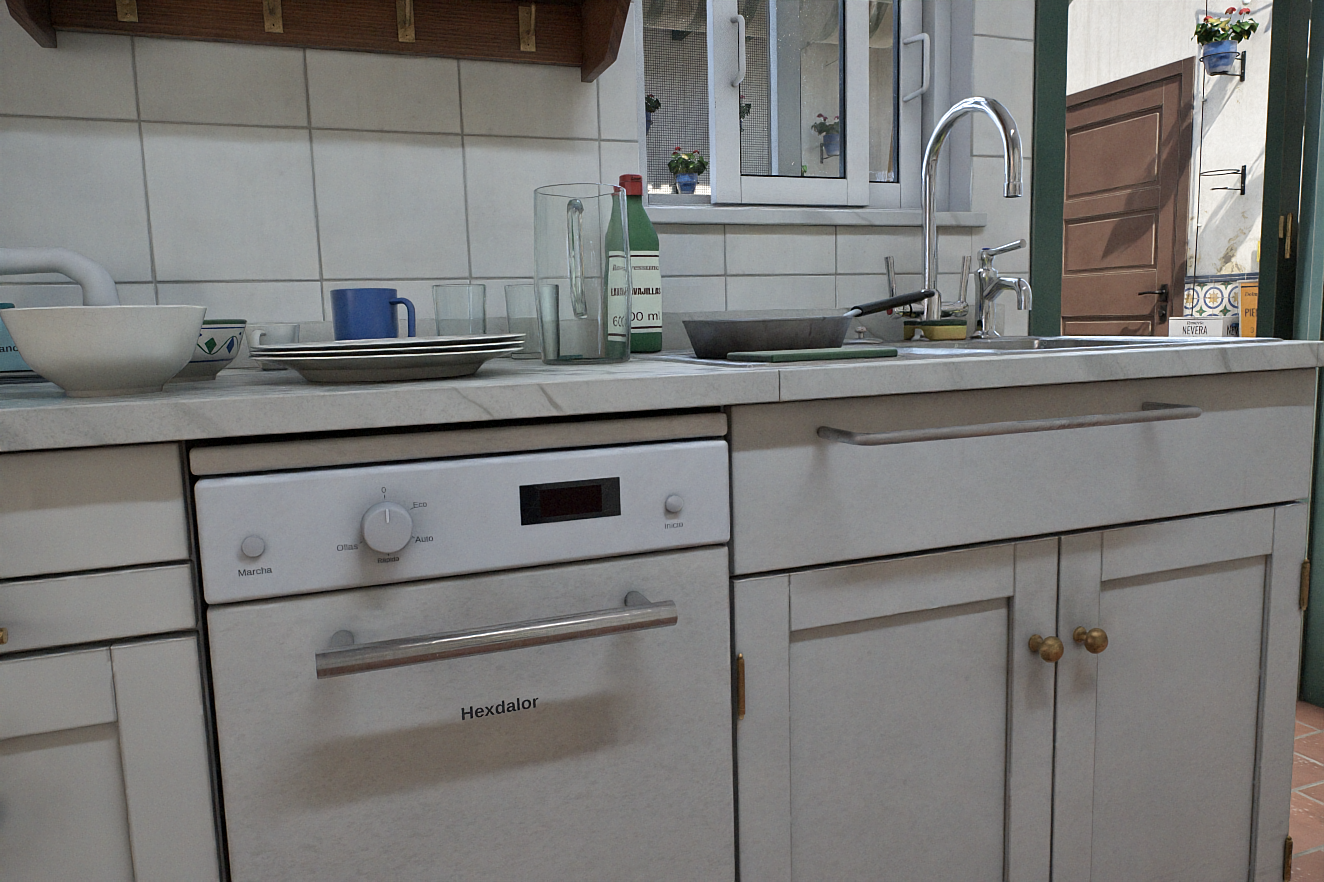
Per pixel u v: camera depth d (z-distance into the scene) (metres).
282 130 1.220
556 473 0.789
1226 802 1.170
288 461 0.719
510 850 0.815
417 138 1.281
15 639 0.676
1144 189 5.173
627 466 0.811
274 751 0.736
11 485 0.665
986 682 1.012
